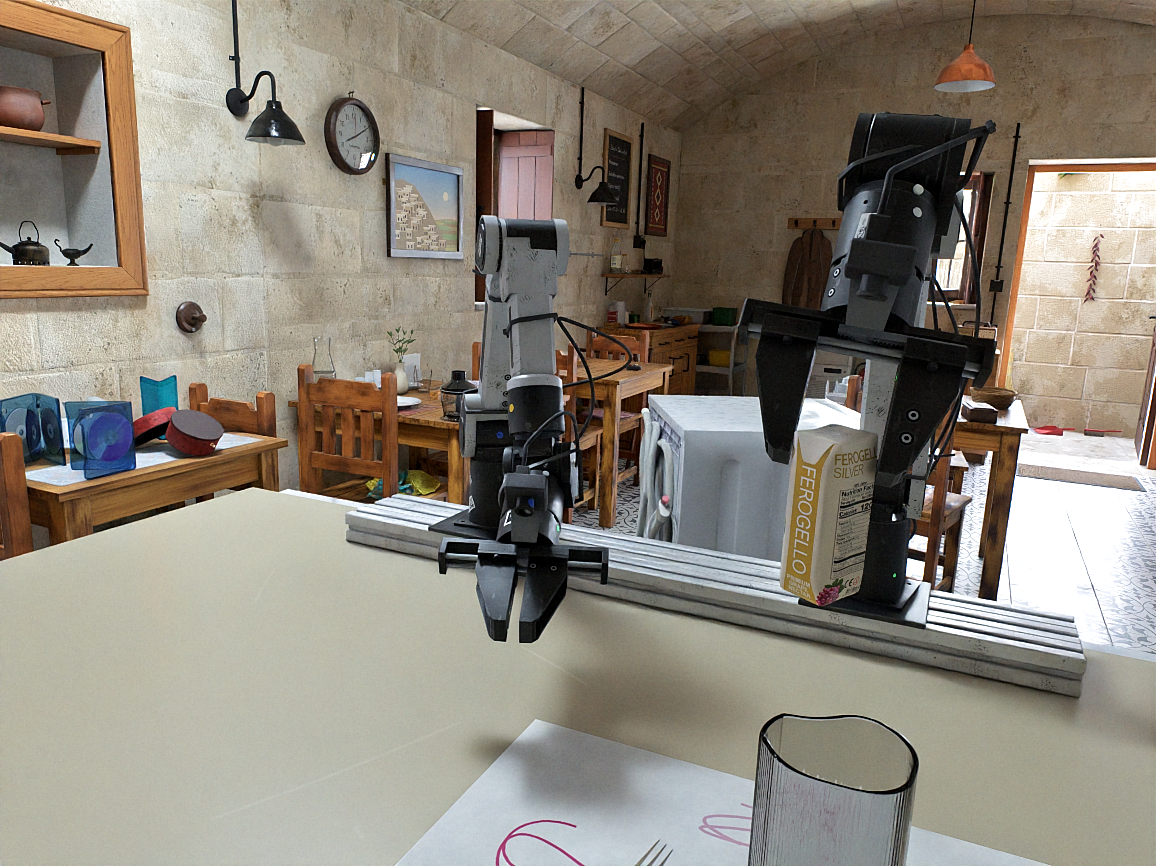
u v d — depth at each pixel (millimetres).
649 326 5561
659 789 638
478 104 4086
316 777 638
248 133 2688
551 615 696
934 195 534
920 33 5849
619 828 593
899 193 514
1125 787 663
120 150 2427
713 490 2304
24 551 1896
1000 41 5651
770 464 2302
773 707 764
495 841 575
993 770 679
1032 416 7376
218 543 1137
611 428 4082
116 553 1087
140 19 2457
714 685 800
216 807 600
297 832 577
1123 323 6960
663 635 904
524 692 775
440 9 3653
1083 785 663
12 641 838
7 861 541
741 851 574
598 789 636
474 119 4065
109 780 626
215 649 836
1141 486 5413
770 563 1021
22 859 543
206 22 2658
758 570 996
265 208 2964
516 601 980
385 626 902
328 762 658
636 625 927
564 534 1101
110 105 2384
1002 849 586
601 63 4885
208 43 2673
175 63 2577
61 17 2232
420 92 3664
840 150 6208
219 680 777
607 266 5708
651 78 5422
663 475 2567
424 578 1040
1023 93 5645
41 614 901
